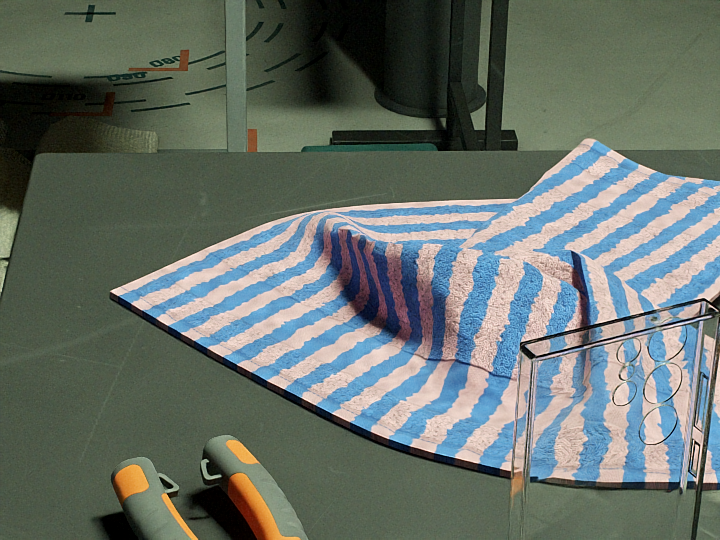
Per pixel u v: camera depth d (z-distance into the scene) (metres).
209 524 0.828
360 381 0.930
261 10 4.403
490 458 0.871
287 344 0.963
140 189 1.136
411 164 1.176
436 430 0.889
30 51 4.137
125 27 4.284
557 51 4.200
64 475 0.860
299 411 0.913
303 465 0.871
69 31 4.253
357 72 4.063
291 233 1.068
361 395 0.917
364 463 0.873
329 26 4.315
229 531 0.823
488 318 0.920
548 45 4.233
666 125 3.833
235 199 1.126
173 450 0.880
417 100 3.850
